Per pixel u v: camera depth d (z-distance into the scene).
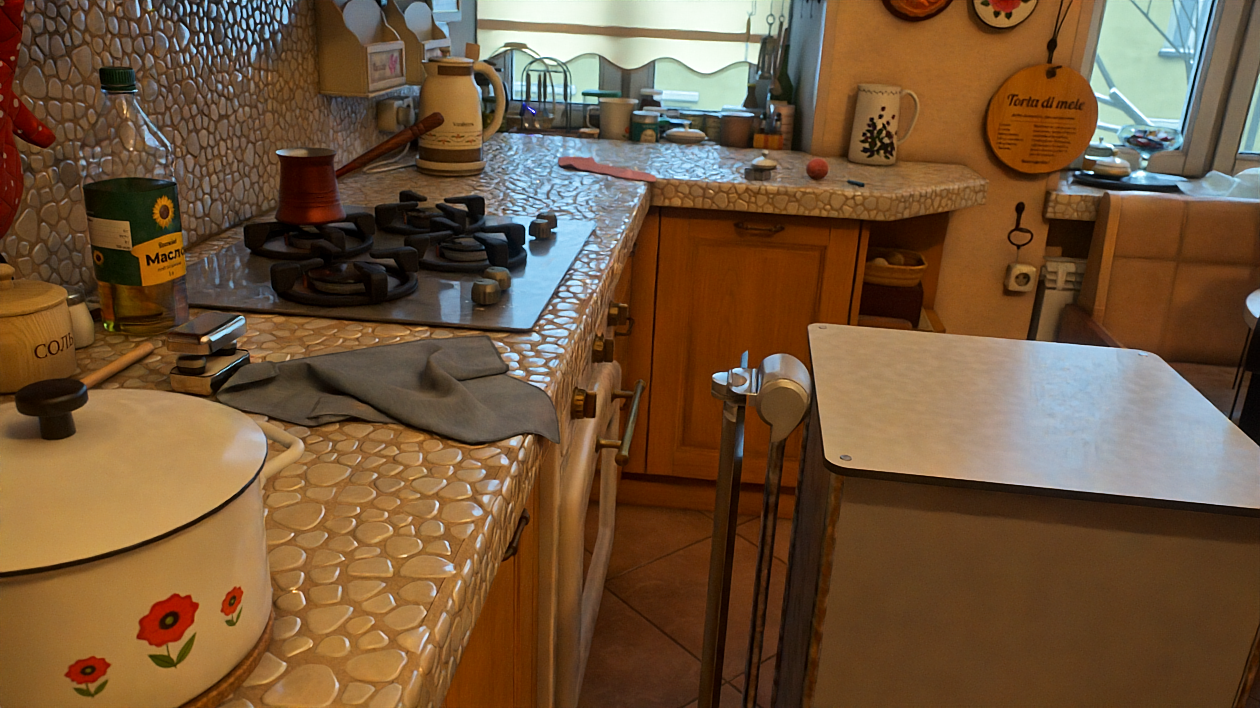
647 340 2.356
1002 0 2.405
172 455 0.517
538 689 1.309
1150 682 0.955
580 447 1.322
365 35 1.924
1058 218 2.570
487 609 0.948
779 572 2.296
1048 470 0.912
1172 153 2.889
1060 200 2.553
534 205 1.819
